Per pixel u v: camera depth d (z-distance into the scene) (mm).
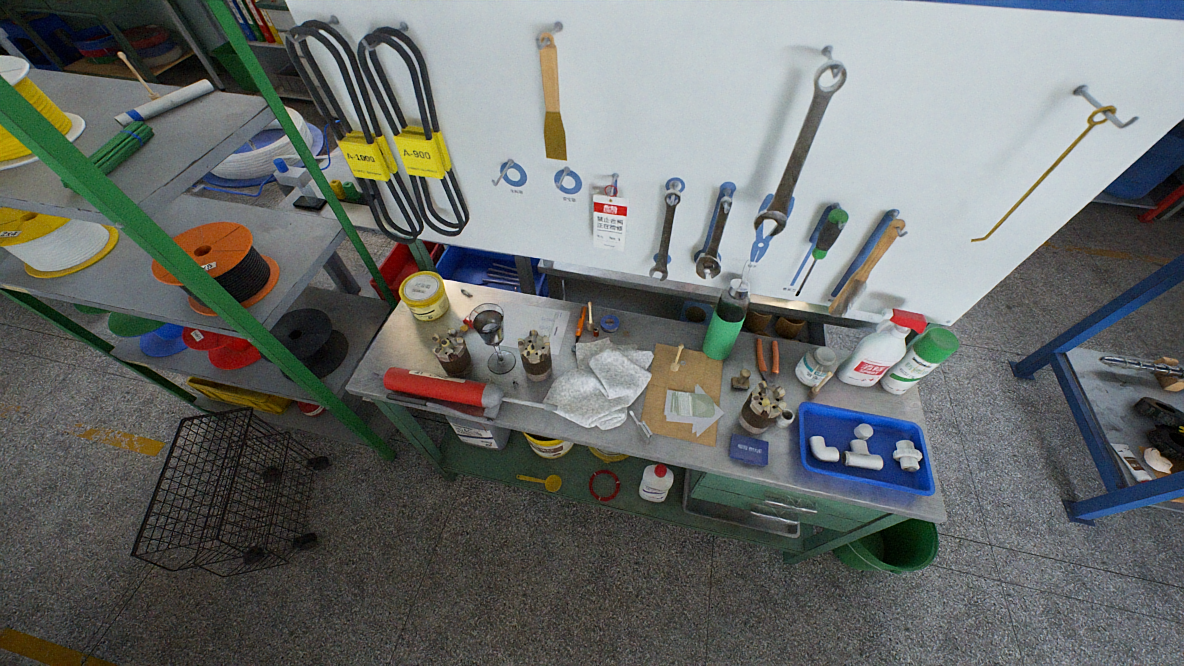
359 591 1522
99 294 1137
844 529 1152
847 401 1061
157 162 862
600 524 1648
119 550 1600
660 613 1482
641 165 834
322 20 750
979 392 1969
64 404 1947
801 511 1042
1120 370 1798
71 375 2035
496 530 1637
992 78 605
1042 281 2360
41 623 1470
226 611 1489
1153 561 1570
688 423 1024
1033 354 1958
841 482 948
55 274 1171
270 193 2827
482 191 975
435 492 1718
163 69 3421
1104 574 1546
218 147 903
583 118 785
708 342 1098
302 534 1551
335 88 850
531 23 680
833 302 953
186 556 1588
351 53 731
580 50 695
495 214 1022
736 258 964
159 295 1134
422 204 940
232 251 1058
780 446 995
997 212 752
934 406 1929
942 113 652
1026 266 2426
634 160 829
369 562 1575
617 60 695
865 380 1060
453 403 1061
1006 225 767
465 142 882
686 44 655
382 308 1595
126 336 1375
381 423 1739
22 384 2007
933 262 859
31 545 1611
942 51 594
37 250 1124
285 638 1444
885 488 940
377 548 1602
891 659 1407
